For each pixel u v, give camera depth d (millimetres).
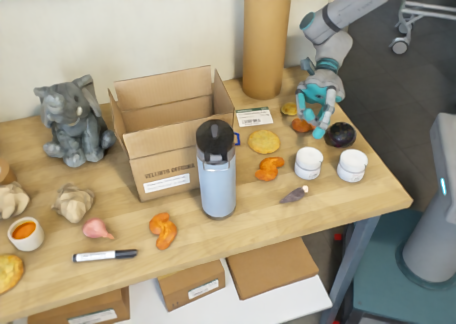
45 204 976
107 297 1294
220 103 954
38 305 808
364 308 1373
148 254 878
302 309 1418
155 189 952
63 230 924
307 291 1462
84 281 839
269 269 1481
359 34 3136
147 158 873
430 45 3005
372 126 2423
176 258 870
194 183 981
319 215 941
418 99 2587
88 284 834
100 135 1073
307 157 994
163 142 849
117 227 927
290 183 1008
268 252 1529
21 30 1034
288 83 1292
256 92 1221
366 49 2992
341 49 1082
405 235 1564
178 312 1417
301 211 949
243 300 1426
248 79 1207
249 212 949
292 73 1329
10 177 993
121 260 869
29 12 1009
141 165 883
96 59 1145
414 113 2496
